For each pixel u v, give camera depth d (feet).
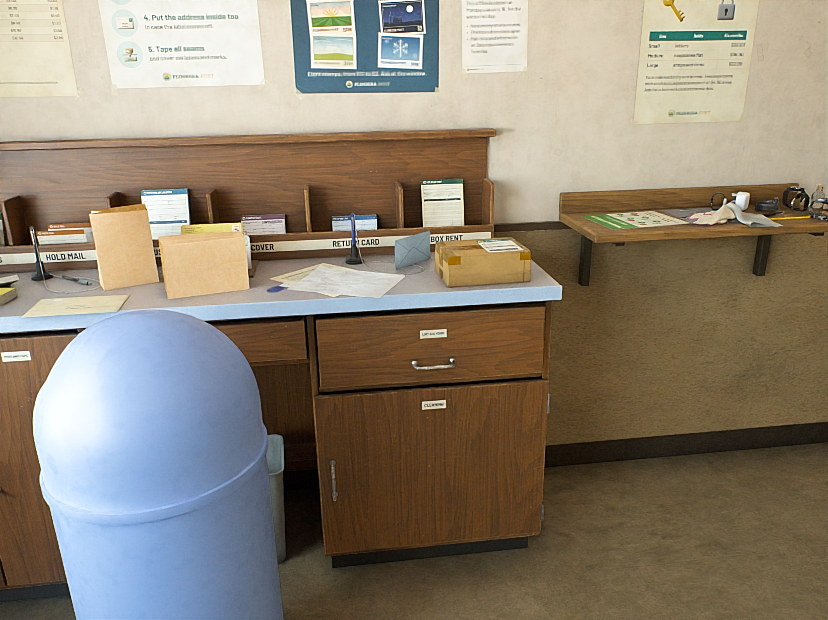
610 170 7.727
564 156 7.602
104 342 4.270
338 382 6.234
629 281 8.229
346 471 6.562
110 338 4.291
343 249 7.181
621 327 8.427
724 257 8.289
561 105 7.406
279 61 6.882
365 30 6.886
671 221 7.205
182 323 4.551
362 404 6.342
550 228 7.843
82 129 6.853
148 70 6.747
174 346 4.328
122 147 6.817
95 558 4.325
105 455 4.046
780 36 7.467
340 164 7.268
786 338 8.800
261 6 6.691
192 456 4.224
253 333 5.967
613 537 7.609
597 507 8.133
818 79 7.689
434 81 7.143
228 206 7.262
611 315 8.352
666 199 7.858
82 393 4.090
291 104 7.036
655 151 7.721
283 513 7.109
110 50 6.643
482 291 6.025
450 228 7.258
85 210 7.083
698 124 7.681
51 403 4.165
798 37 7.497
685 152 7.772
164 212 7.059
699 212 7.638
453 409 6.487
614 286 8.225
